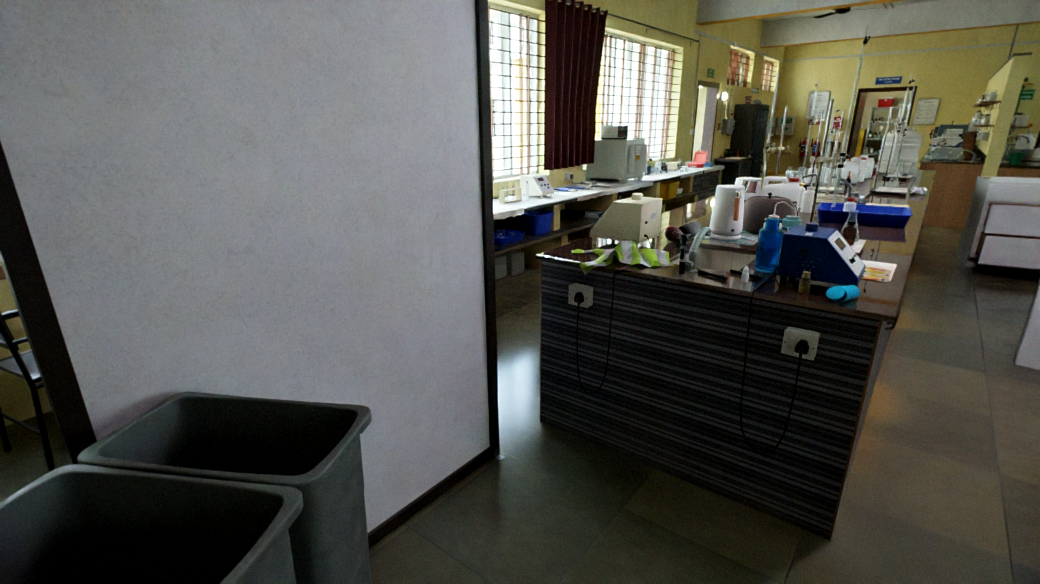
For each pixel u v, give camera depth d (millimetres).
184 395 1223
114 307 1152
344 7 1435
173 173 1191
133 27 1083
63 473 952
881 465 2321
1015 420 2651
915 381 3057
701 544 1901
